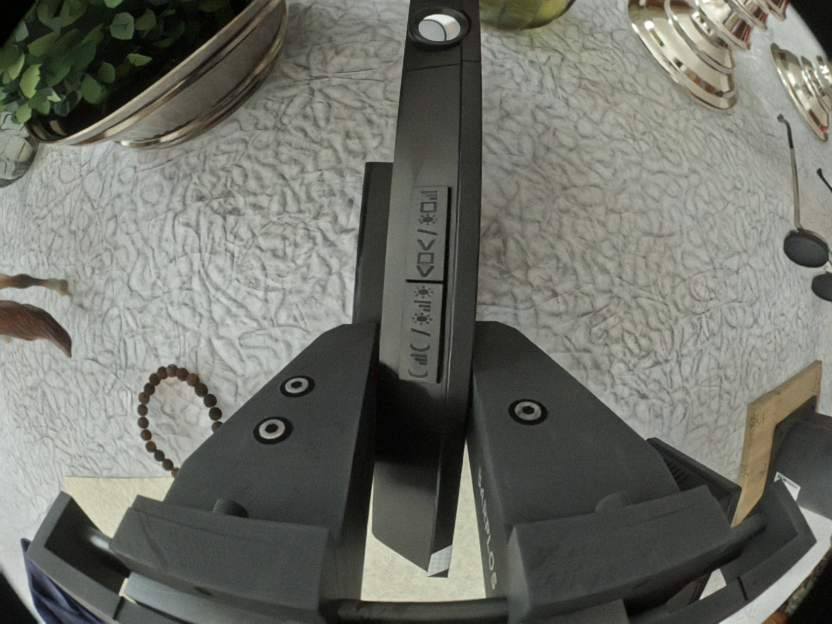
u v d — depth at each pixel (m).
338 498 0.056
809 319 0.198
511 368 0.088
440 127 0.091
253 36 0.123
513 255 0.186
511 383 0.083
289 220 0.182
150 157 0.178
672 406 0.190
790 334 0.196
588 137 0.188
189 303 0.179
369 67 0.184
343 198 0.183
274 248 0.181
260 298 0.181
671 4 0.156
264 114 0.181
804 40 0.215
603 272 0.188
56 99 0.075
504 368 0.088
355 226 0.183
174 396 0.178
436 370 0.087
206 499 0.053
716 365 0.191
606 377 0.188
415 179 0.093
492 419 0.073
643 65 0.191
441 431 0.089
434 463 0.089
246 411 0.075
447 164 0.090
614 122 0.189
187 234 0.179
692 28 0.152
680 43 0.166
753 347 0.193
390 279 0.094
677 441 0.190
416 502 0.090
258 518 0.051
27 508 0.168
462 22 0.089
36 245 0.173
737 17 0.113
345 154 0.183
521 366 0.089
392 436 0.093
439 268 0.088
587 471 0.058
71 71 0.070
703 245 0.191
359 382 0.085
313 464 0.063
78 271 0.176
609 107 0.189
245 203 0.181
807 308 0.198
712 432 0.191
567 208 0.187
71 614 0.144
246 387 0.180
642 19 0.178
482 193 0.186
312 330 0.182
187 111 0.145
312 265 0.182
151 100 0.110
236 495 0.055
